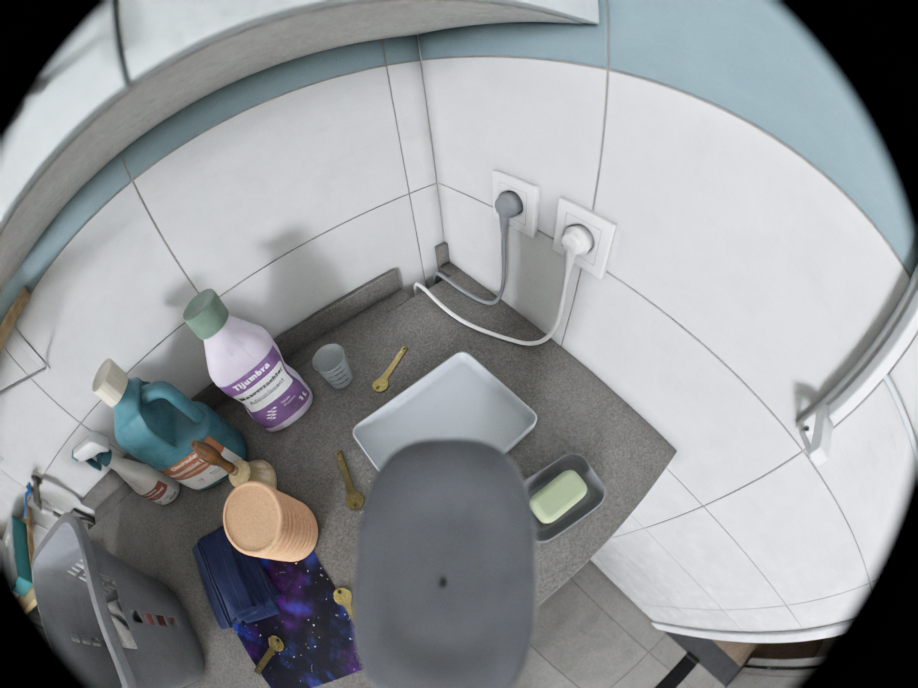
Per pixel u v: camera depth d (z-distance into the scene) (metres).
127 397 0.266
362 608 0.117
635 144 0.229
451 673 0.093
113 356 0.327
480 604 0.117
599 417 0.453
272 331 0.542
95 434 0.261
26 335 0.159
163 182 0.262
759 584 0.253
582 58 0.199
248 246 0.417
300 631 0.292
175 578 0.317
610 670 0.665
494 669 0.092
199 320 0.297
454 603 0.119
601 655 0.726
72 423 0.288
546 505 0.356
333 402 0.519
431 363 0.546
